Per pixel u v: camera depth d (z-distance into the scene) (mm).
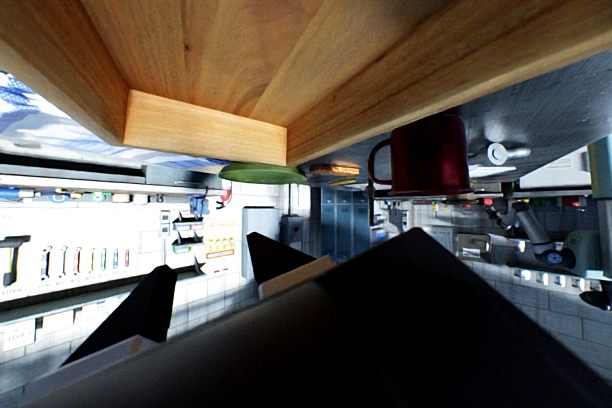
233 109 153
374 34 83
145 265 1593
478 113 171
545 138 226
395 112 87
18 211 1084
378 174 520
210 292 2017
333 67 105
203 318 1942
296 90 128
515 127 198
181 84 118
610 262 845
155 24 76
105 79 89
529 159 329
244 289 2341
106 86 91
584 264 947
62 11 57
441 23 69
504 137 228
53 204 1205
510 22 52
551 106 153
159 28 78
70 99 66
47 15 52
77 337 1253
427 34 74
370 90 100
